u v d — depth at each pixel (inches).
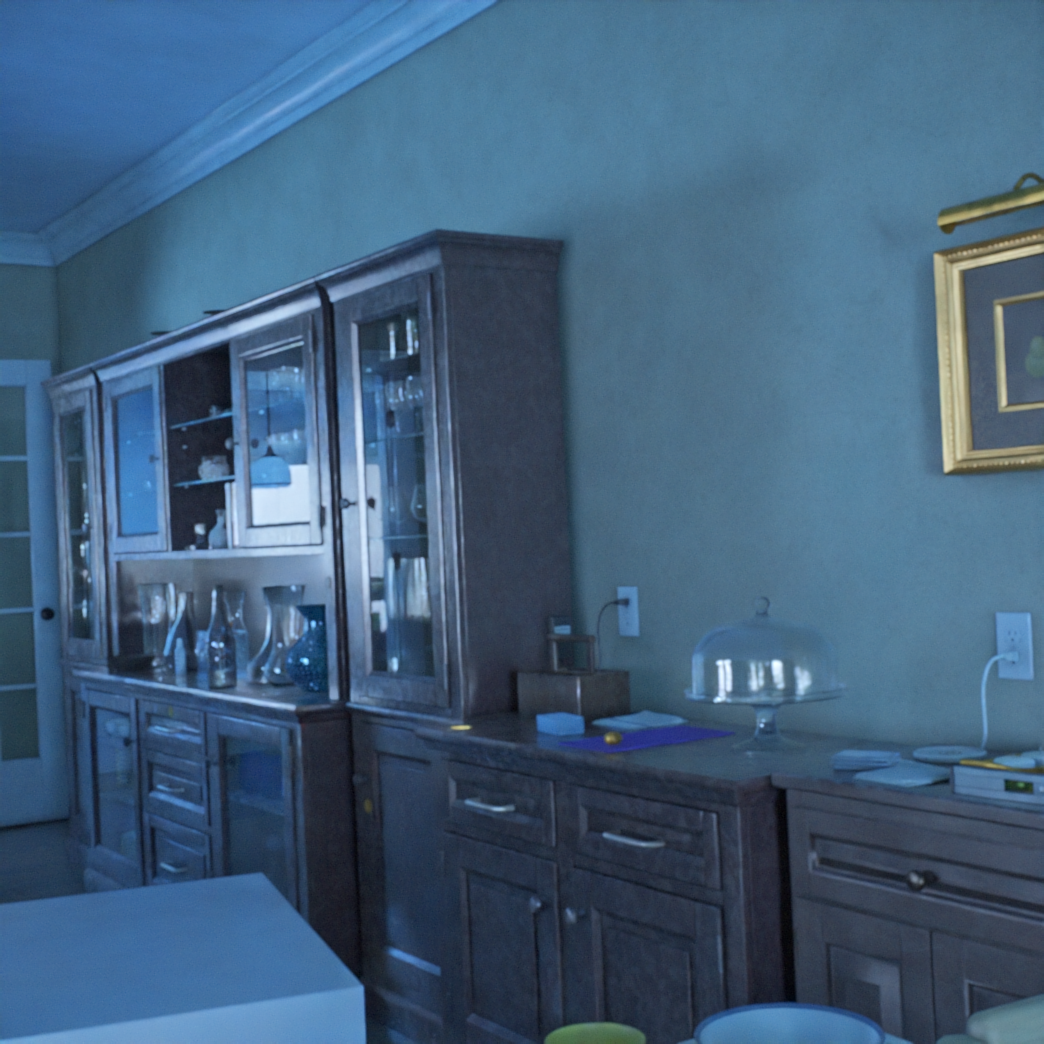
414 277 139.48
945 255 102.46
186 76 186.30
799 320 116.48
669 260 129.44
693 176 126.48
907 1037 87.72
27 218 260.54
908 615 108.13
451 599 135.52
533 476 139.86
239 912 59.66
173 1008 47.57
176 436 195.97
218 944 54.99
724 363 123.90
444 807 127.91
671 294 129.35
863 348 111.00
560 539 141.33
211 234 214.95
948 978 85.02
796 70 115.95
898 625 108.95
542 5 144.26
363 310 147.39
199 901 61.84
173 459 195.62
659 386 131.09
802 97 115.50
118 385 208.88
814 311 115.10
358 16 166.48
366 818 150.05
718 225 124.02
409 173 166.72
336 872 153.92
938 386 105.22
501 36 150.40
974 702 103.40
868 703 111.62
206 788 173.43
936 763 96.42
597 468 139.04
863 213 110.61
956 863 84.40
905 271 107.42
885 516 109.68
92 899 63.07
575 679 127.11
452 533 135.03
